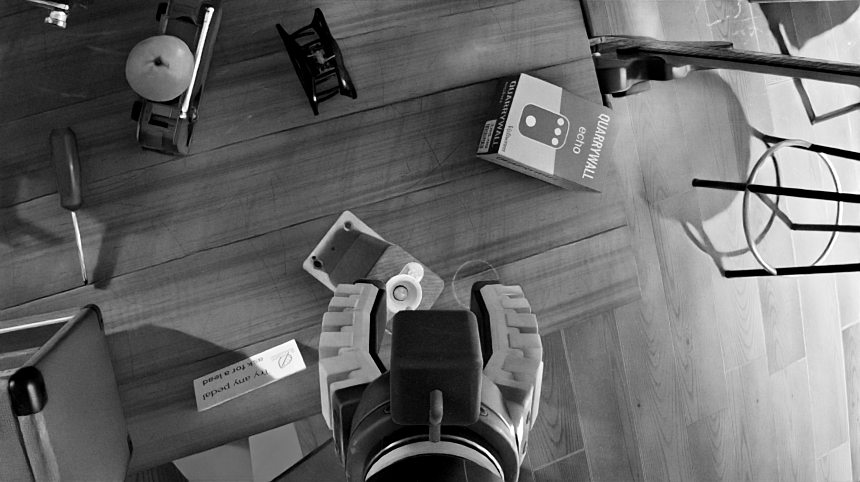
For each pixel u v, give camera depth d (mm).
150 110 603
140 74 555
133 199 698
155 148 627
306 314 760
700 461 1873
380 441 185
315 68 690
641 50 1198
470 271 810
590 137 766
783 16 1833
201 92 685
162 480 1462
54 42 662
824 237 1939
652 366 1794
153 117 613
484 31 790
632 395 1784
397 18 760
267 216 739
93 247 690
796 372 1951
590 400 1748
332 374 217
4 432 417
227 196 725
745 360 1887
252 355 746
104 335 674
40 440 425
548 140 752
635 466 1809
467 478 161
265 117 730
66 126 673
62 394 484
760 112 1831
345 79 712
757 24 1808
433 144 784
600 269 858
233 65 716
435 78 778
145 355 714
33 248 673
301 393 765
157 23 690
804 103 1877
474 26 786
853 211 1968
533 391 219
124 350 707
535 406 225
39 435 425
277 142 736
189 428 733
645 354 1784
